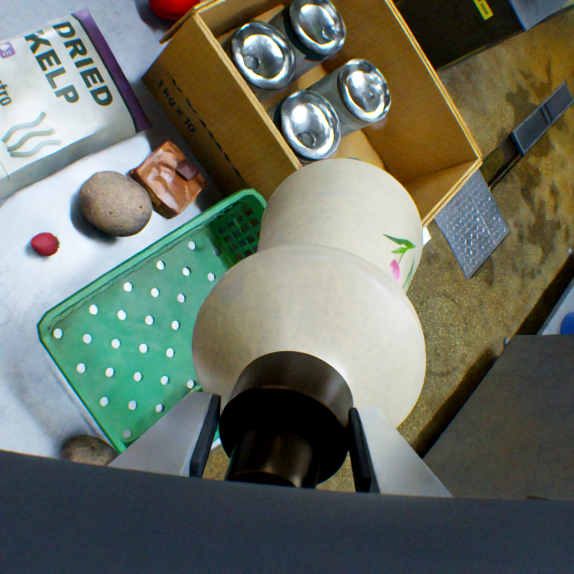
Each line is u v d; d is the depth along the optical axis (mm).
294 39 575
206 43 475
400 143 724
